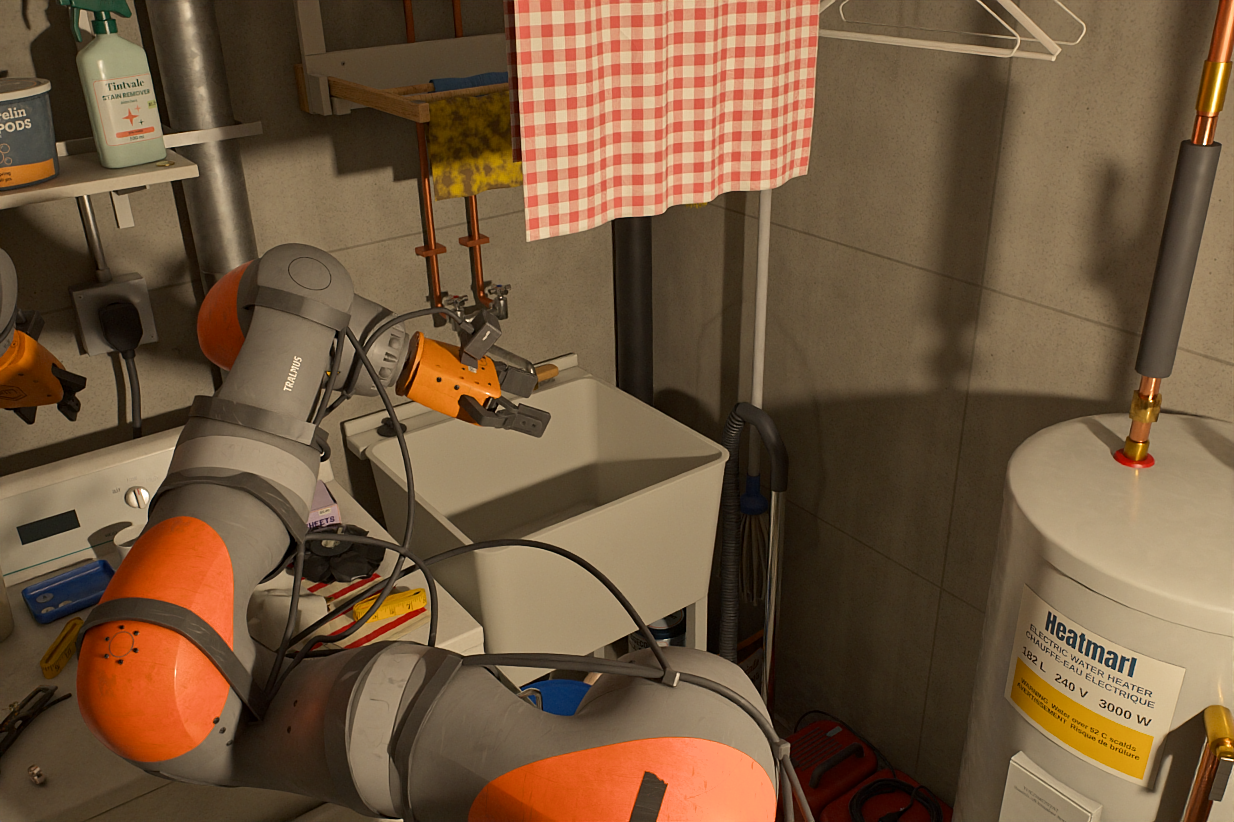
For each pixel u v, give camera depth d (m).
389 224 2.083
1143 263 1.513
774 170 1.273
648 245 2.385
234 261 1.816
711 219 2.273
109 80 1.512
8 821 1.188
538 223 1.116
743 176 1.270
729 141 1.249
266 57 1.836
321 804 1.430
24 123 1.445
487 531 2.349
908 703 2.188
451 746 0.781
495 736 0.774
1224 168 1.386
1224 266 1.421
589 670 0.801
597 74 1.095
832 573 2.272
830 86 1.898
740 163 1.263
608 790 0.725
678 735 0.750
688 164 1.216
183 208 1.841
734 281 2.268
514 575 1.818
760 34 1.197
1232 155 1.373
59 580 1.597
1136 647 1.109
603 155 1.141
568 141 1.095
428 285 2.181
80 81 1.679
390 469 2.029
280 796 1.384
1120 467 1.279
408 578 1.598
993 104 1.640
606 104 1.123
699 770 0.734
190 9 1.638
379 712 0.805
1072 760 1.215
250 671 0.881
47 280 1.751
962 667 2.033
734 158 1.260
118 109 1.532
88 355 1.831
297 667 0.913
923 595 2.065
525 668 1.934
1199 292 1.459
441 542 1.907
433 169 1.609
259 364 0.993
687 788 0.724
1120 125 1.484
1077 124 1.536
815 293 2.077
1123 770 1.171
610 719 0.768
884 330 1.956
